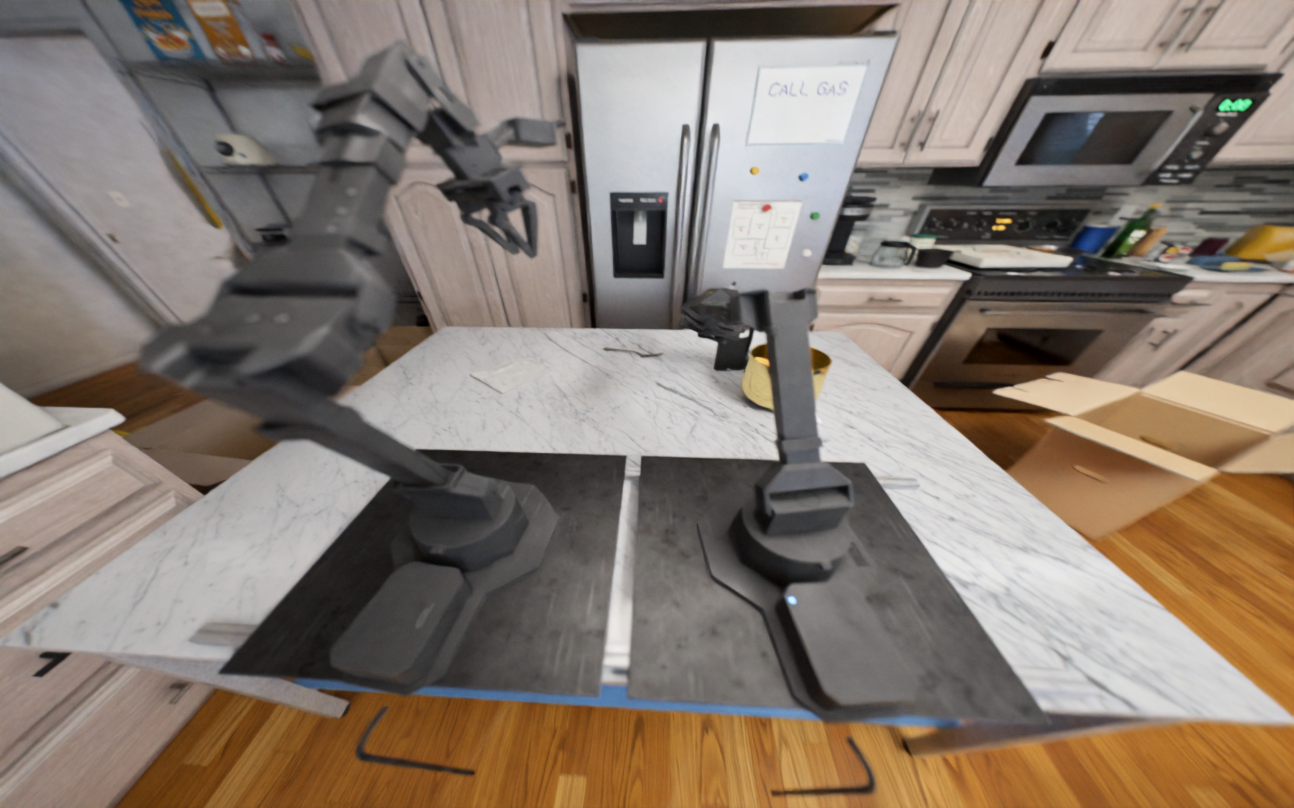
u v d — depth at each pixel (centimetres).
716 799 75.8
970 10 122.7
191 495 79.6
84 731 64.2
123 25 161.3
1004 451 170.4
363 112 28.2
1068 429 110.7
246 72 156.8
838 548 42.4
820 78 101.8
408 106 30.6
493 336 123.2
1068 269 157.9
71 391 222.8
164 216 272.4
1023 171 146.9
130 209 254.8
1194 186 177.5
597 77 104.7
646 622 41.9
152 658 52.7
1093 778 78.2
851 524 53.6
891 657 34.9
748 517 46.3
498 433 76.6
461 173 37.9
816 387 75.9
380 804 75.4
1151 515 138.2
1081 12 121.3
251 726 86.3
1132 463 114.8
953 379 182.7
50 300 222.8
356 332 23.7
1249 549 125.5
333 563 48.6
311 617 42.6
